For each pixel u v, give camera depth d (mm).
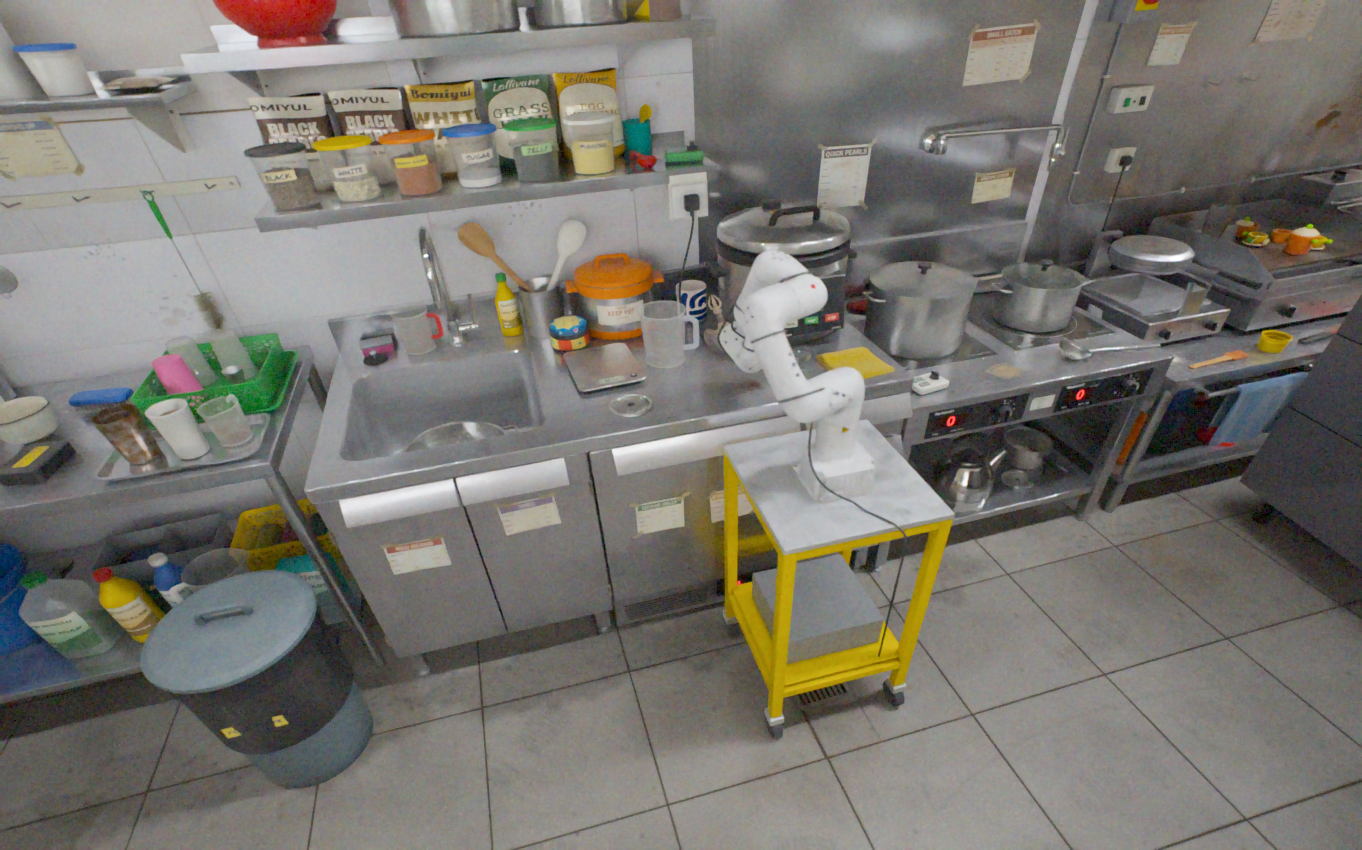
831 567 1771
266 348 1787
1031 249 2385
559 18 1412
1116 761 1616
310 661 1475
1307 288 2074
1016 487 2206
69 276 1663
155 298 1742
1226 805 1524
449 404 1915
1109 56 2027
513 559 1675
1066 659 1856
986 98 1997
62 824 1612
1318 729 1662
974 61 1919
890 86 1900
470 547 1614
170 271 1714
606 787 1623
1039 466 2285
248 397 1575
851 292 2263
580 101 1633
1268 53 2167
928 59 1883
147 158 1562
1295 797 1533
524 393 1954
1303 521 2000
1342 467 1875
